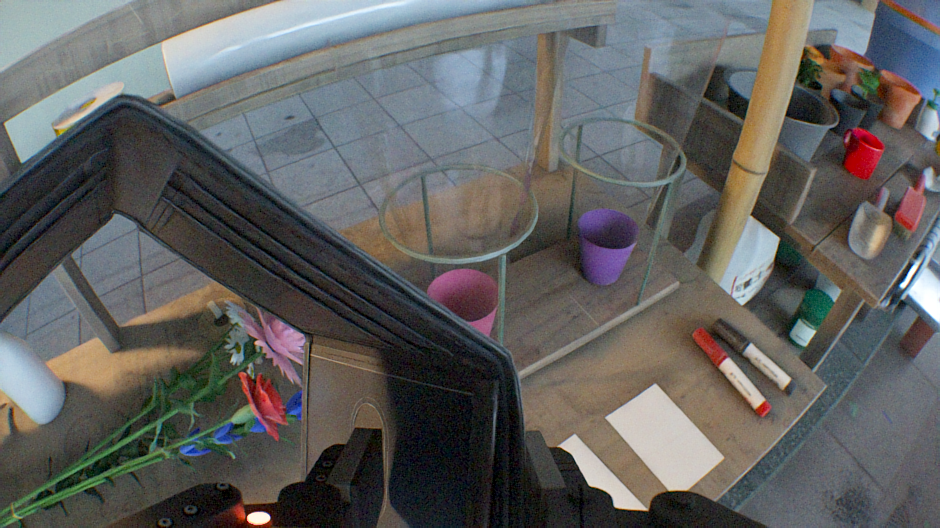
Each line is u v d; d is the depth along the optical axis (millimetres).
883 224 681
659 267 652
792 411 498
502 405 105
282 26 418
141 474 455
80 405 511
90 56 379
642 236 717
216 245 107
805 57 902
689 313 612
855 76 1040
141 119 60
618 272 618
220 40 395
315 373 174
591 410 523
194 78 398
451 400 115
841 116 899
